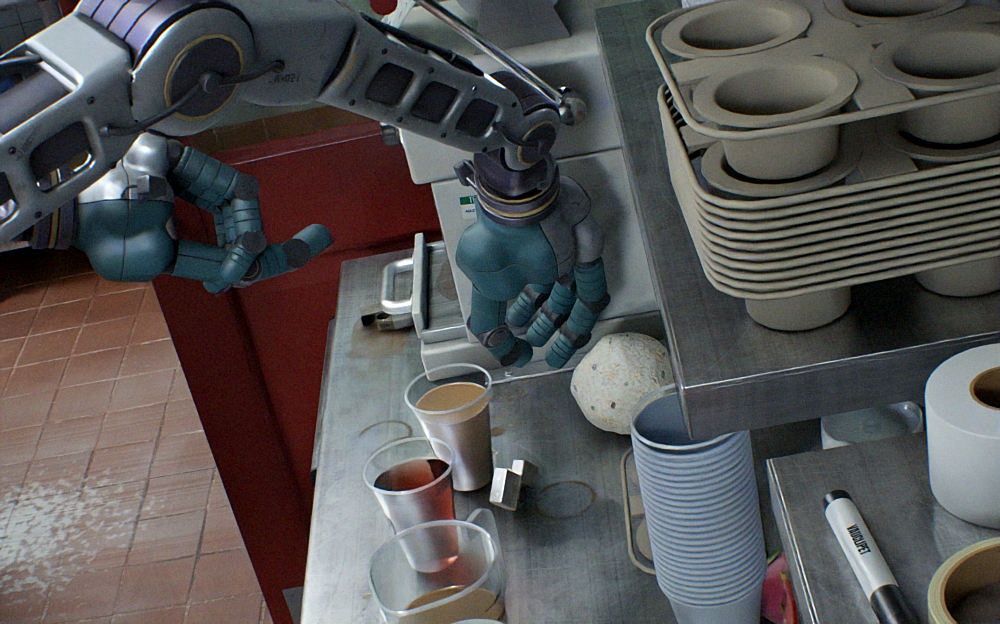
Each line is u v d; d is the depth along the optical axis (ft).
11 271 15.280
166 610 10.329
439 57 4.709
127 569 10.784
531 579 5.289
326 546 5.658
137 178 4.916
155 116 3.722
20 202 3.623
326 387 7.027
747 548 4.358
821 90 3.226
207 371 8.327
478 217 5.510
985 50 3.231
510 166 5.010
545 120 4.961
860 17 3.402
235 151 7.755
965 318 3.260
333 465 6.084
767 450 5.640
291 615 9.181
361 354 6.747
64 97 3.581
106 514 11.405
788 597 3.108
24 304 14.597
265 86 4.019
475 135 4.883
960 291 3.313
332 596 5.410
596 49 5.758
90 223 5.092
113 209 5.046
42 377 13.335
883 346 3.232
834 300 3.315
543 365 6.370
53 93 3.651
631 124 4.382
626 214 6.083
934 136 3.152
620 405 5.702
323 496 5.924
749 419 3.288
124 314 14.027
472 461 5.683
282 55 4.004
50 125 3.566
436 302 6.630
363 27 4.205
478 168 5.213
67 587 10.735
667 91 3.687
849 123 3.319
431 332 6.394
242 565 10.592
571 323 5.858
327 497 5.913
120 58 3.644
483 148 4.852
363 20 4.243
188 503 11.326
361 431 6.244
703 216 3.198
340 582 5.467
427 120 4.605
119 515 11.362
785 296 3.191
